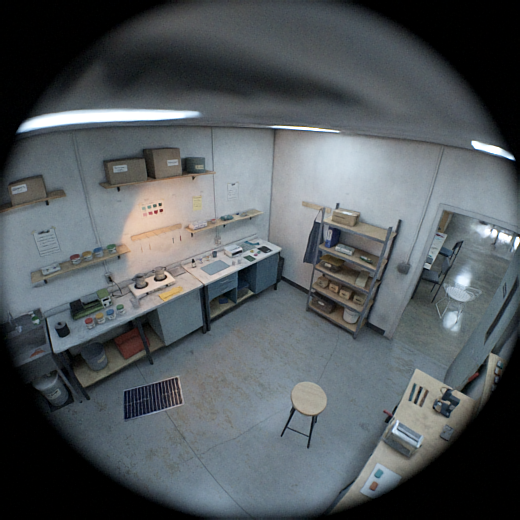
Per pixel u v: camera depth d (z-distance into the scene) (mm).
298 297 4267
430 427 1478
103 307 2487
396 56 118
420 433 1449
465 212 2292
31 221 1941
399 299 3149
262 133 3580
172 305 2808
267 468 1958
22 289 2044
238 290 3756
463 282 4859
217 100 426
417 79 157
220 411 2440
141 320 3240
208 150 3045
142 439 2101
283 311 3922
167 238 3089
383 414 2415
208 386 2699
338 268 3522
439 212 2484
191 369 2890
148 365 2891
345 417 2404
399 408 1641
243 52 139
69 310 2426
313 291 4242
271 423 2347
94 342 2607
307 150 3446
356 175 3056
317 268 3512
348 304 3339
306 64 160
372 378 2838
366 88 221
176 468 1901
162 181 2764
